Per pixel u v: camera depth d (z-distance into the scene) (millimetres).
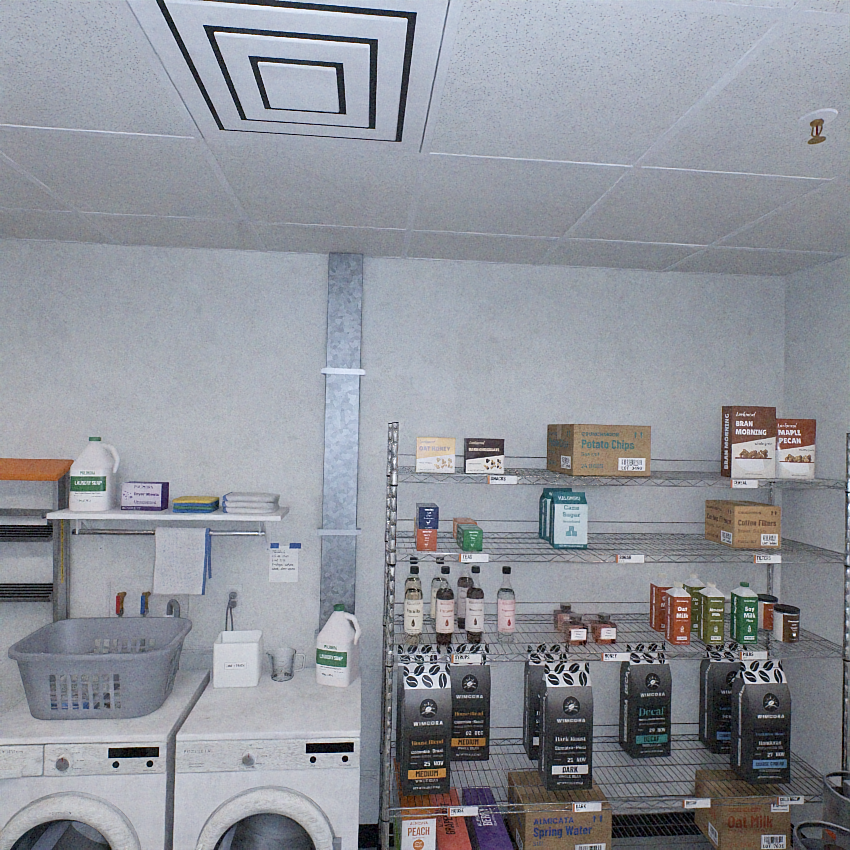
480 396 2578
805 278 2584
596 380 2625
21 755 1798
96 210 2067
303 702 2078
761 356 2695
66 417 2424
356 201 1926
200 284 2477
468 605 2187
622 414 2634
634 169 1639
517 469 2589
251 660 2191
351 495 2472
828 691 2401
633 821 2617
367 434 2533
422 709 2150
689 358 2665
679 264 2533
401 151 1563
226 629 2398
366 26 1071
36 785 1805
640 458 2236
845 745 2225
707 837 2419
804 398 2572
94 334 2437
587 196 1846
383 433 2539
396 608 2536
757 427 2293
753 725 2264
